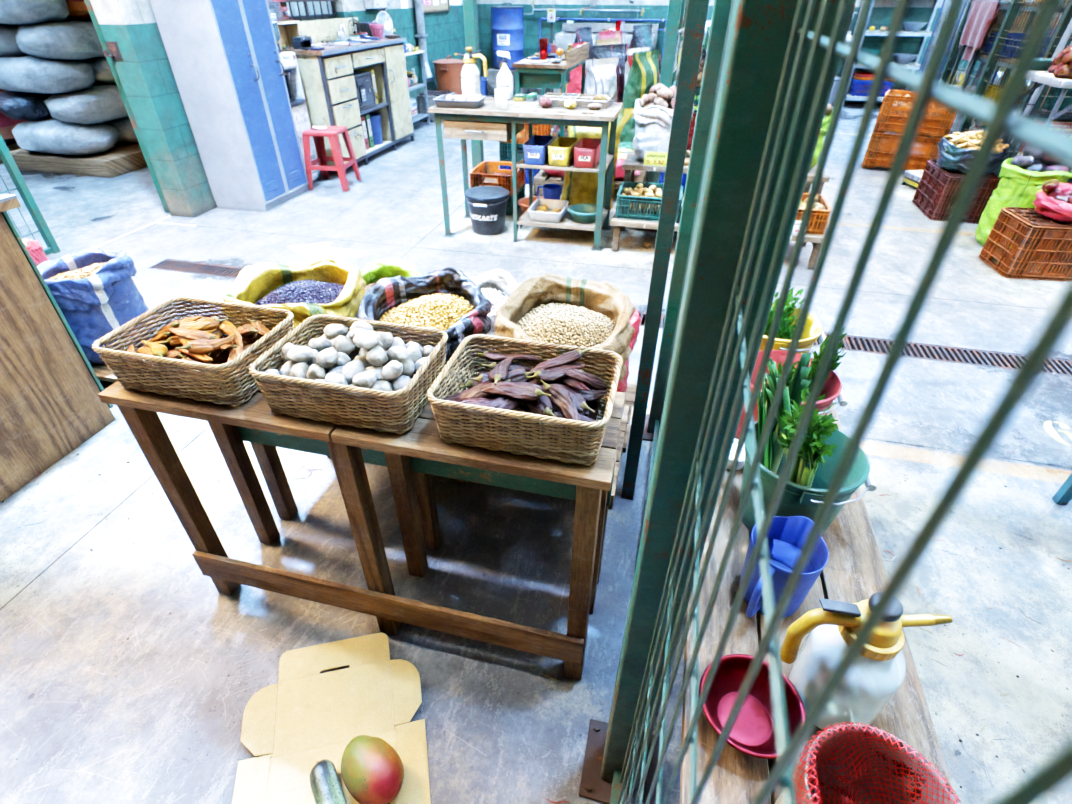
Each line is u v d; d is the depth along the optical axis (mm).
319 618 1535
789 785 194
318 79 4697
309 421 1103
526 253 3663
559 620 1532
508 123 3436
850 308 196
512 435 988
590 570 1141
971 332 2830
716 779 852
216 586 1578
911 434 2178
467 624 1345
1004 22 4886
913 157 5193
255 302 1522
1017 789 83
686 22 1112
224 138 4061
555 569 1666
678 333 585
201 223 4116
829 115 3481
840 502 1069
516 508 1862
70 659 1439
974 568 1673
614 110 3382
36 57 4791
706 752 882
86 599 1581
